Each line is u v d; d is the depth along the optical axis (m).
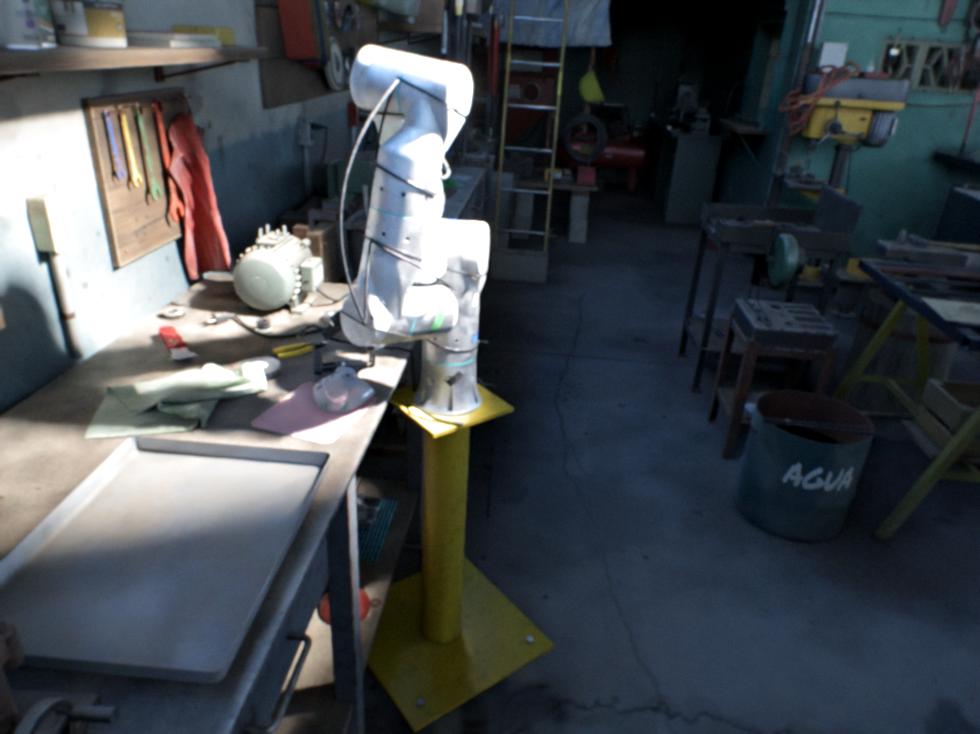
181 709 0.730
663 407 3.229
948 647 1.995
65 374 1.390
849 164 4.974
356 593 1.376
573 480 2.652
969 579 2.264
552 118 7.594
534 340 3.866
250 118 2.232
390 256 1.151
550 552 2.272
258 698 0.837
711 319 3.267
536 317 4.187
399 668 1.812
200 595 0.872
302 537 0.986
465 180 3.258
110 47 1.214
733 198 6.165
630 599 2.099
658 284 4.897
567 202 7.225
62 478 1.080
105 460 1.078
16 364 1.305
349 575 1.323
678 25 7.631
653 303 4.529
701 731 1.706
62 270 1.372
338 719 1.436
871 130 4.520
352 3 3.149
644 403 3.255
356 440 1.226
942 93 4.850
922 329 2.835
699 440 2.975
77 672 0.764
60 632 0.808
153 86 1.675
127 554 0.931
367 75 1.100
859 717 1.767
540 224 6.301
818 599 2.143
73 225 1.431
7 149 1.239
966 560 2.350
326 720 1.433
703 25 7.611
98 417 1.241
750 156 5.757
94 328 1.528
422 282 1.293
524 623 1.974
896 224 5.252
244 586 0.890
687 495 2.604
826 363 2.638
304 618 0.998
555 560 2.239
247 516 1.017
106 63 1.106
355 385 1.323
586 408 3.180
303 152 2.714
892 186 5.139
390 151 1.102
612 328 4.092
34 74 0.981
